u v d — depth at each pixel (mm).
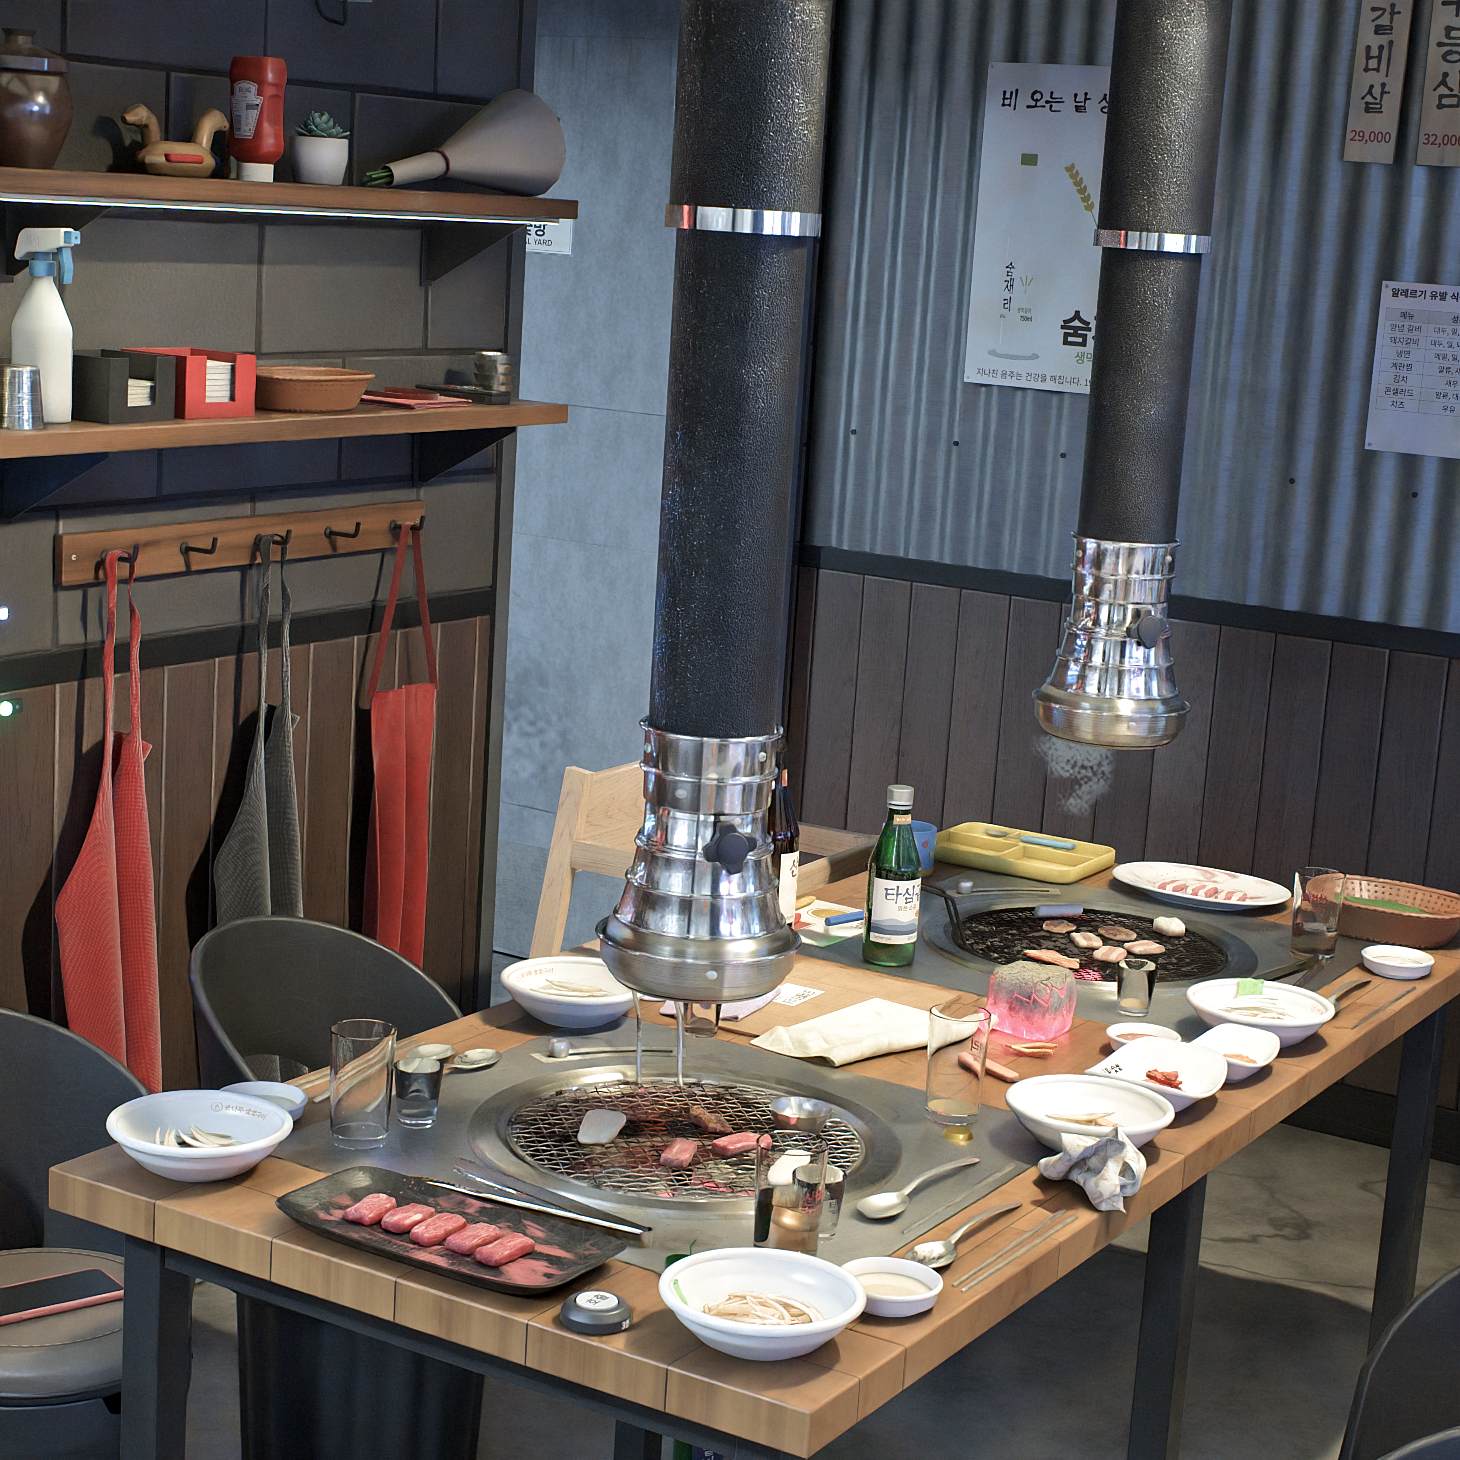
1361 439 4890
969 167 5212
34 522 3702
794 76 2403
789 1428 2086
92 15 3650
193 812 4067
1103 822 5237
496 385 4326
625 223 5483
